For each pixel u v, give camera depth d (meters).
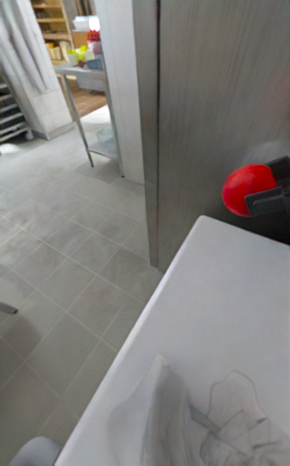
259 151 0.389
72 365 0.965
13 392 0.914
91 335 1.047
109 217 1.629
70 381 0.925
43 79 2.219
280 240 0.518
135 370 0.249
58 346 1.022
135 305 1.138
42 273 1.310
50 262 1.364
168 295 0.310
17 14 1.857
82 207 1.728
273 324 0.276
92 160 2.106
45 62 2.222
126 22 1.019
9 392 0.915
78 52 1.543
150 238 0.920
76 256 1.386
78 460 0.205
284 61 0.289
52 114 2.536
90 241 1.470
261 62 0.301
